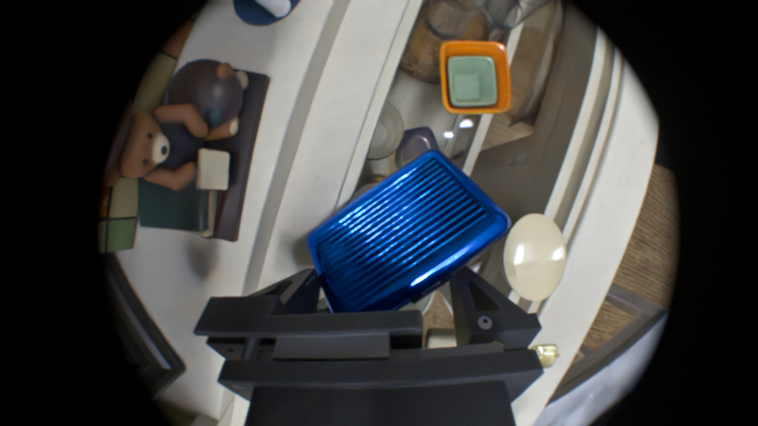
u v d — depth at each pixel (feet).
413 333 0.283
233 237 0.470
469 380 0.235
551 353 0.691
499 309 0.380
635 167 0.617
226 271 0.498
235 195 0.456
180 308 0.505
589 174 0.637
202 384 0.540
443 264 0.410
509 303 0.377
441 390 0.236
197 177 0.381
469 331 0.354
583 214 0.636
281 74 0.443
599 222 0.635
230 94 0.381
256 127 0.446
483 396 0.228
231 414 0.654
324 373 0.245
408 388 0.240
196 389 0.541
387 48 0.536
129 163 0.276
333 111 0.552
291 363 0.254
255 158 0.466
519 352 0.244
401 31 0.553
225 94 0.376
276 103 0.452
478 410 0.219
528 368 0.231
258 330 0.284
